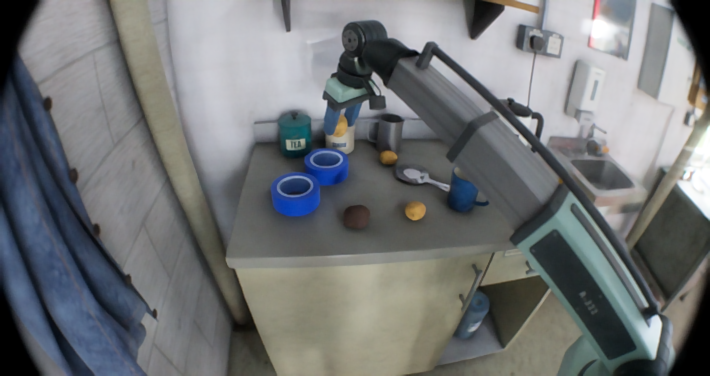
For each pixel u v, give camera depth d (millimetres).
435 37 931
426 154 1032
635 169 1363
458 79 1019
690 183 1230
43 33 291
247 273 717
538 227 391
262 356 1327
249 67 930
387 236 730
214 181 1151
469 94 1054
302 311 822
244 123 1036
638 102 1108
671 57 807
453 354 1234
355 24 527
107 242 544
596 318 346
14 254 174
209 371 1023
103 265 333
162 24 762
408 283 793
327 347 957
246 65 924
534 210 398
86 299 265
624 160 1312
